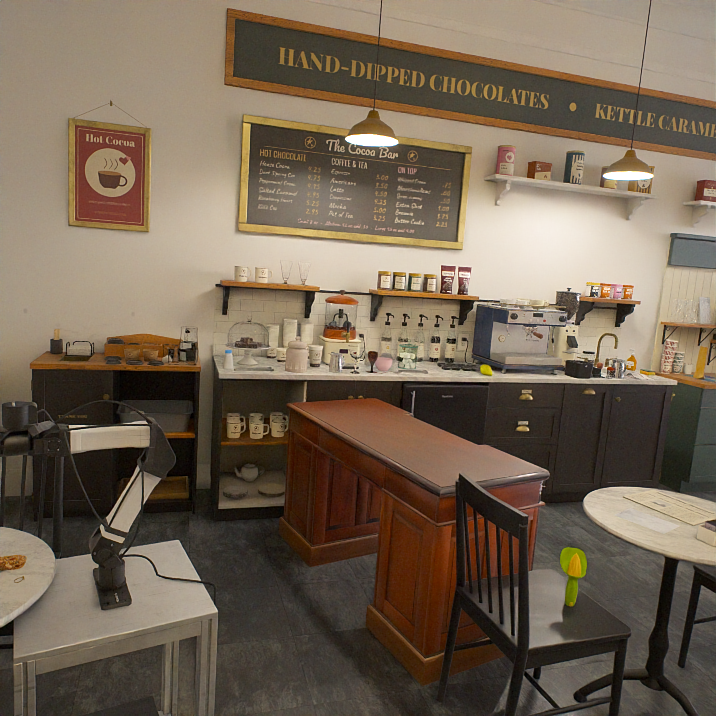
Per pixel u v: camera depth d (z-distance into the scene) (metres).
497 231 4.396
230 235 3.860
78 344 3.705
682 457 4.644
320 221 3.994
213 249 3.844
